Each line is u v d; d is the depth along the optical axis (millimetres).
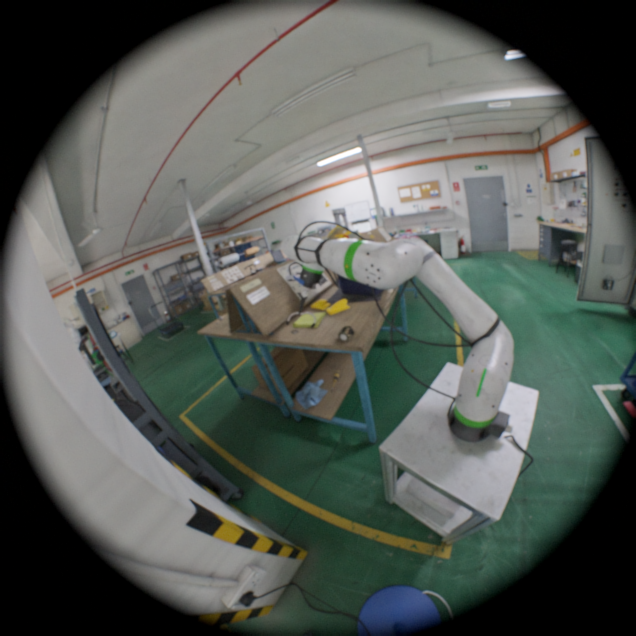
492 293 2422
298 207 6595
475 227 4376
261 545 392
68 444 125
